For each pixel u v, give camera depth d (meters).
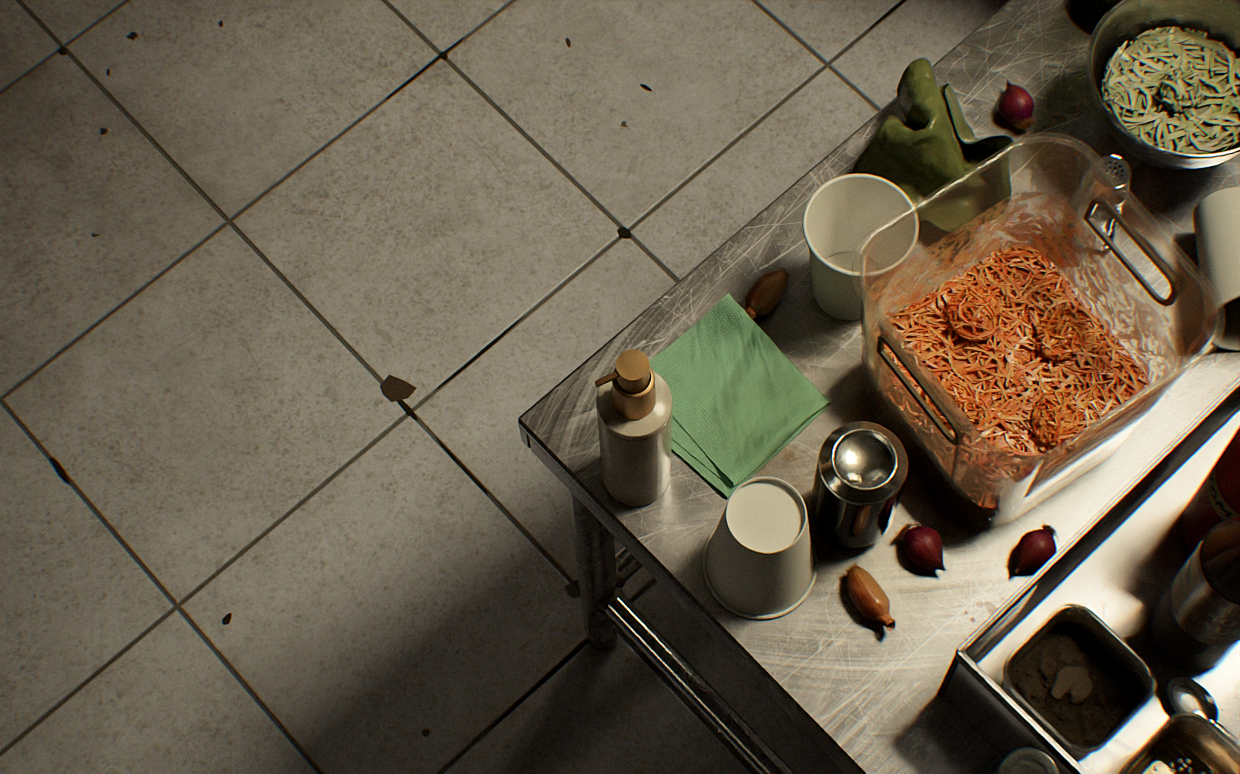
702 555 1.567
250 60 2.467
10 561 2.210
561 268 2.340
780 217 1.690
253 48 2.474
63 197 2.395
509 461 2.243
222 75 2.460
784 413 1.607
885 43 2.454
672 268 2.336
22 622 2.182
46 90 2.457
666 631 2.159
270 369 2.297
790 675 1.529
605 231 2.358
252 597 2.186
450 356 2.298
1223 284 1.579
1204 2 1.671
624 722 2.120
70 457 2.259
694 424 1.611
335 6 2.496
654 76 2.443
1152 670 1.457
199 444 2.261
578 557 1.889
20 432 2.273
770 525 1.470
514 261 2.345
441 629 2.166
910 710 1.516
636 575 2.185
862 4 2.478
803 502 1.469
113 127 2.433
